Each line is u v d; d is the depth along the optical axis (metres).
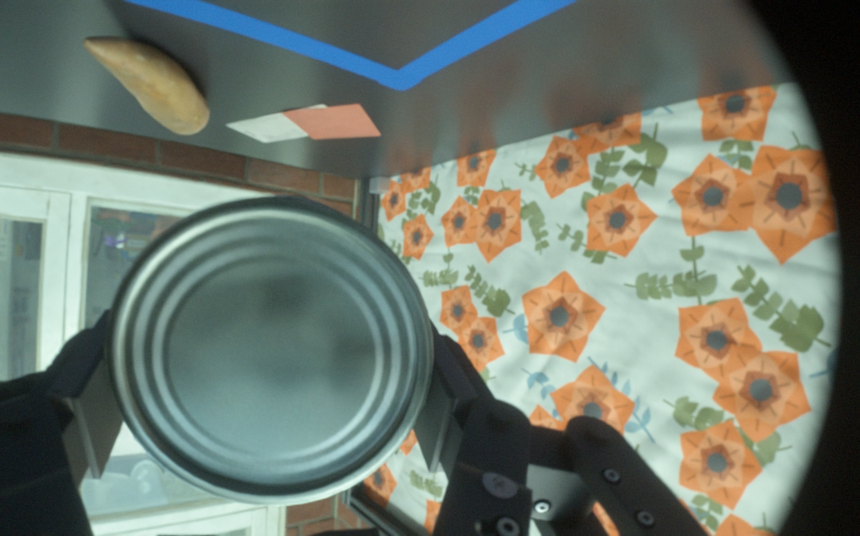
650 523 0.060
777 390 0.313
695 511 0.361
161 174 1.012
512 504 0.057
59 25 0.327
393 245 0.785
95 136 0.930
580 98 0.415
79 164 0.928
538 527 0.085
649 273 0.418
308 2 0.300
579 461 0.075
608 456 0.074
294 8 0.308
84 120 0.562
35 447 0.062
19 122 0.844
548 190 0.523
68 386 0.077
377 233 0.826
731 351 0.350
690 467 0.370
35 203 0.911
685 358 0.384
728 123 0.353
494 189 0.595
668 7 0.256
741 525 0.322
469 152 0.622
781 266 0.317
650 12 0.266
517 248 0.559
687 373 0.381
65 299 0.955
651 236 0.417
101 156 0.941
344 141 0.611
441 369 0.096
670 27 0.277
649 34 0.292
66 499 0.050
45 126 0.872
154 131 0.606
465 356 0.109
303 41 0.354
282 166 1.177
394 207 0.788
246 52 0.377
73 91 0.465
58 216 0.938
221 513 1.173
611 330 0.450
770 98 0.318
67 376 0.080
